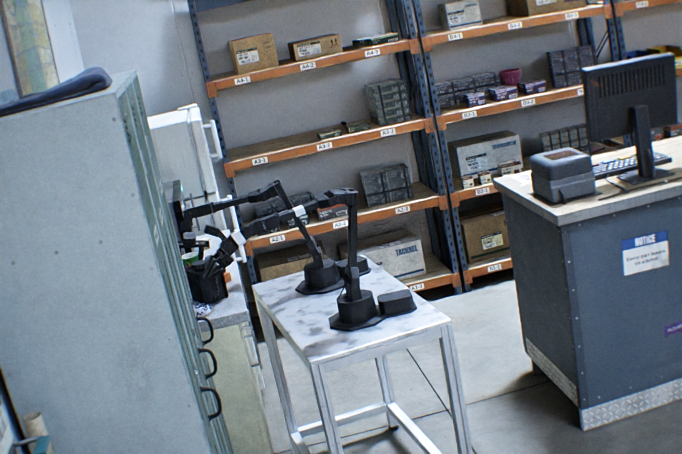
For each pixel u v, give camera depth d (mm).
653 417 3609
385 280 3468
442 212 5362
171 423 2223
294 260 5395
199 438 2244
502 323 4926
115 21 5284
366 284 3467
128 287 2127
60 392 2159
